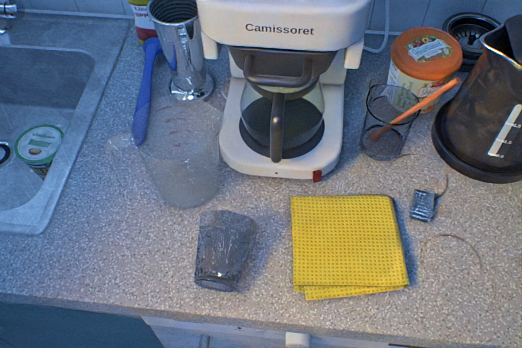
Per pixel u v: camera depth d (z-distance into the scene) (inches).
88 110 34.67
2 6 37.60
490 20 35.44
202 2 21.40
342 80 33.10
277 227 29.31
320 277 26.97
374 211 29.29
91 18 40.70
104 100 35.40
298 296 26.86
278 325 26.47
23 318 37.42
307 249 27.94
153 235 29.13
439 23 37.73
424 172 31.42
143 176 31.56
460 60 31.17
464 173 31.02
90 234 29.22
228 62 37.46
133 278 27.60
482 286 27.04
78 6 40.32
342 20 20.91
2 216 29.91
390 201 29.68
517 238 28.67
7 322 39.00
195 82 33.82
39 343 43.99
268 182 31.15
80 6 40.29
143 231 29.29
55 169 31.86
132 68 37.24
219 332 32.83
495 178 30.31
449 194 30.45
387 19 34.70
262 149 30.54
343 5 20.67
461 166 30.79
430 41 31.98
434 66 30.65
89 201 30.54
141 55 38.05
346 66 24.16
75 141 33.09
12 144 41.67
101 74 36.79
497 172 30.65
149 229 29.36
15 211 30.10
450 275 27.43
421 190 30.09
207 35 22.93
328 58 23.34
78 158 32.46
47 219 29.67
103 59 37.72
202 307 26.59
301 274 27.07
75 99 42.79
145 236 29.10
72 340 41.59
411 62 30.89
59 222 29.72
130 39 39.13
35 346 45.23
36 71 40.68
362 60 37.38
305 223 28.91
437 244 28.52
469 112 28.94
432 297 26.72
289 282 27.33
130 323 35.19
